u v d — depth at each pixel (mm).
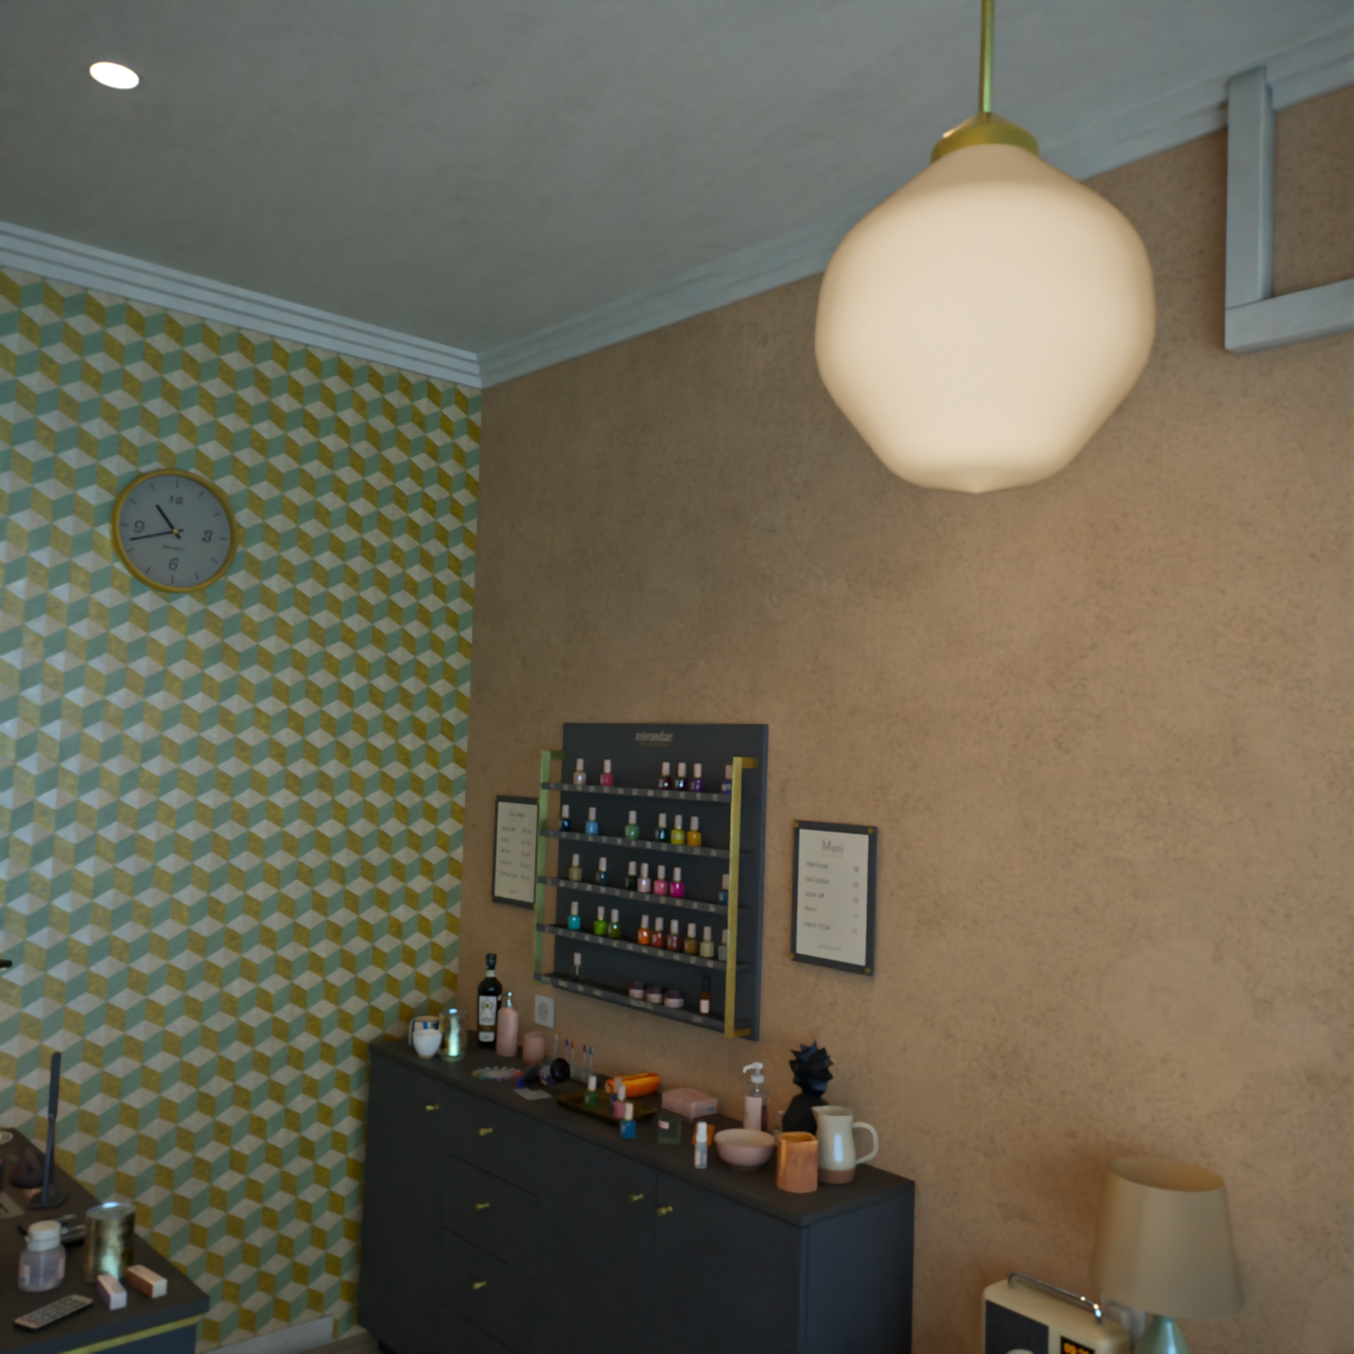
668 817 3241
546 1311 2958
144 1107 3324
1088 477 2424
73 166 2758
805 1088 2719
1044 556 2485
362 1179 3733
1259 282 2148
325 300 3529
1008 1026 2481
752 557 3093
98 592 3269
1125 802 2327
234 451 3514
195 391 3446
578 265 3210
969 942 2560
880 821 2748
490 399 4020
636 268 3216
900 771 2716
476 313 3590
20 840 3137
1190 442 2277
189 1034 3404
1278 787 2125
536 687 3737
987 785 2550
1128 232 865
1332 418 2098
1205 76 2221
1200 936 2208
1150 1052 2263
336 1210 3677
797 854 2900
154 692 3358
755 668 3062
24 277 3168
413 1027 3618
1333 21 2065
